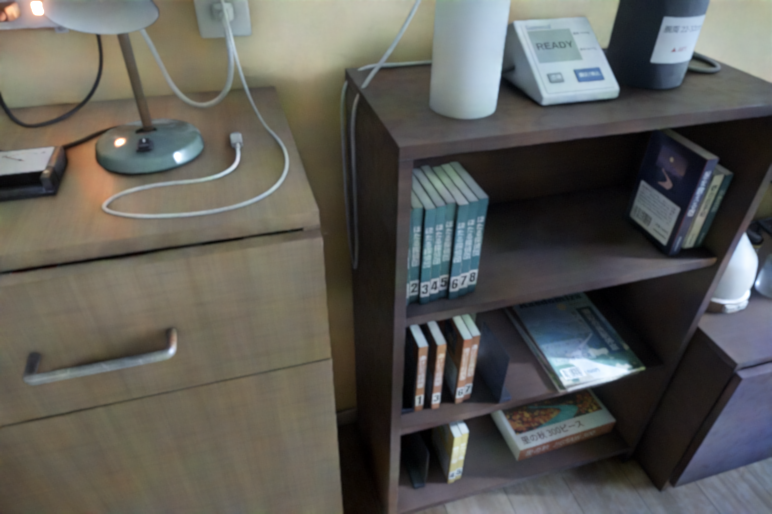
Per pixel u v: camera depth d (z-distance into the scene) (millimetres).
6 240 497
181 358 583
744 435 1148
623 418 1287
